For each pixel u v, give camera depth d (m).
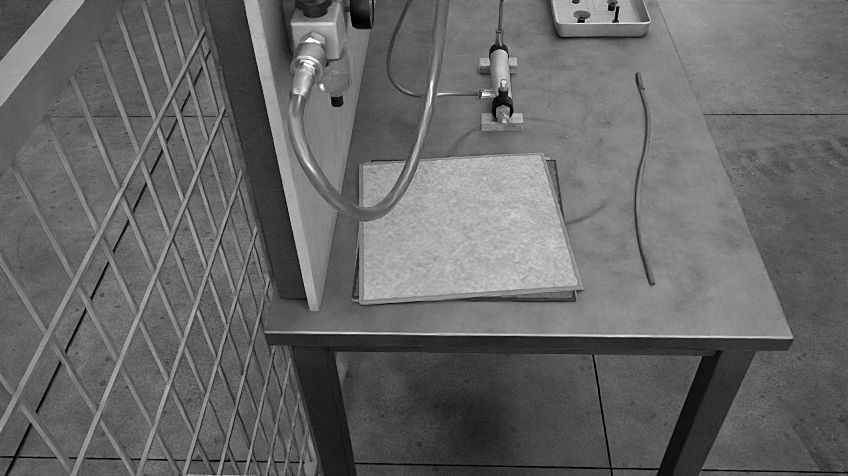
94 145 2.428
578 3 1.342
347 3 0.678
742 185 2.187
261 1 0.584
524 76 1.178
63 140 2.453
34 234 2.124
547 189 0.969
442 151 1.043
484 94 1.042
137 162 0.633
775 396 1.661
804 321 1.813
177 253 0.733
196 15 3.065
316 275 0.814
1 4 3.192
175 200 2.214
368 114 1.114
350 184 0.996
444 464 1.565
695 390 0.936
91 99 2.628
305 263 0.780
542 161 1.012
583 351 0.868
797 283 1.903
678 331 0.800
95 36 0.546
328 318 0.828
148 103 0.669
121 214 2.176
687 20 2.912
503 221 0.927
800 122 2.404
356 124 1.096
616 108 1.106
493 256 0.884
